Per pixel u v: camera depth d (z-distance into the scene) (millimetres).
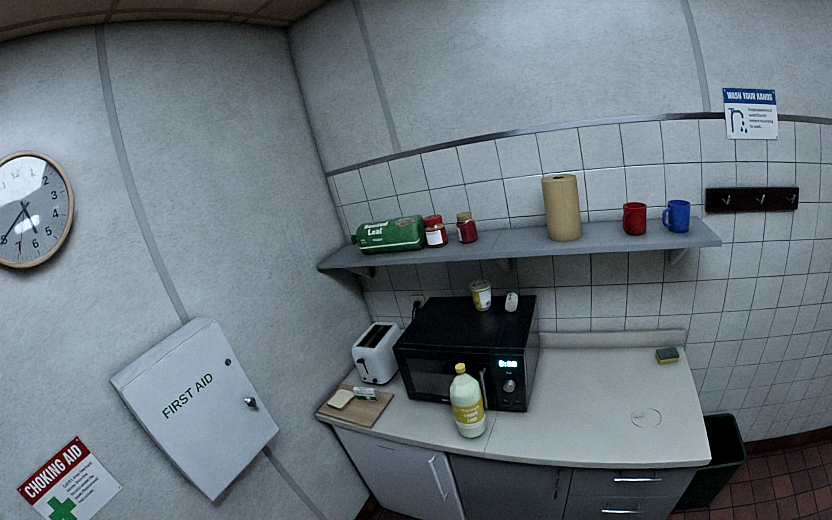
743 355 950
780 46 441
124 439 680
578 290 1245
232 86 1066
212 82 986
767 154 651
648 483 794
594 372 1168
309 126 1451
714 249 899
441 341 1191
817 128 467
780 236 716
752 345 913
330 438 1476
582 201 1095
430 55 1094
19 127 425
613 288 1169
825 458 606
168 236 884
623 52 793
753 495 828
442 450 1098
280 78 1278
